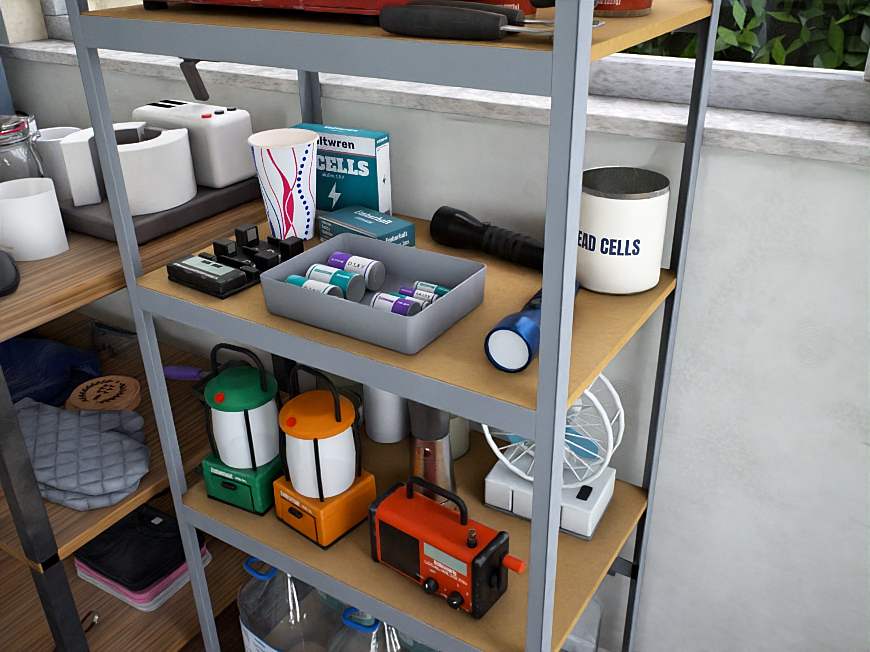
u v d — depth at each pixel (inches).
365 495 41.35
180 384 55.30
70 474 43.84
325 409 38.62
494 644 34.94
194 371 54.42
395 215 45.33
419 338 31.01
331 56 26.22
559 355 26.21
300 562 39.58
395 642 53.64
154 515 57.17
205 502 43.64
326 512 39.31
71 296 37.39
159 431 41.73
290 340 33.12
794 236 35.34
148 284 37.54
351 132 42.30
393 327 30.81
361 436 48.83
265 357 58.93
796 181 34.38
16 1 59.95
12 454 37.62
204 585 47.69
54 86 59.44
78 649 43.82
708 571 45.18
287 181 40.00
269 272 34.36
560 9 21.55
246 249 39.73
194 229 43.90
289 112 48.16
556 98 22.63
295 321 33.93
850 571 40.44
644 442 43.99
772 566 42.78
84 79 33.48
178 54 29.94
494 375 29.76
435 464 40.71
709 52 32.68
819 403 37.78
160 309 37.24
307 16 30.01
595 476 39.17
